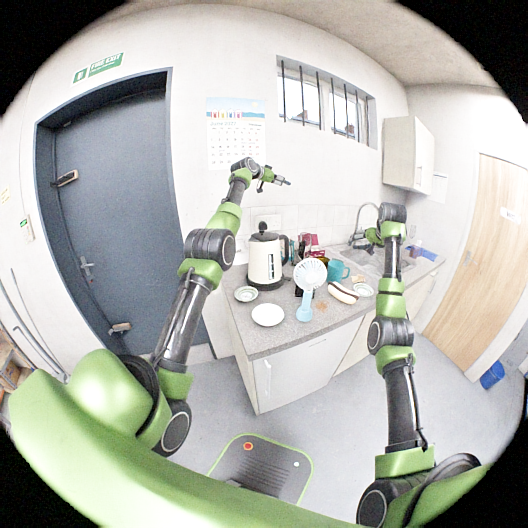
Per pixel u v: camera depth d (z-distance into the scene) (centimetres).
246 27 28.4
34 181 28.2
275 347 47.3
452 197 81.8
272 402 83.6
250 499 5.0
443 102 42.1
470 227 72.3
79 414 5.9
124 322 109.3
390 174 100.5
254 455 53.7
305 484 37.2
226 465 47.8
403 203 133.6
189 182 70.6
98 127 46.5
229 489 6.0
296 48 42.9
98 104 36.1
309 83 68.2
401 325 30.0
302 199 95.6
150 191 80.4
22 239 34.2
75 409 6.1
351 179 100.2
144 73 31.9
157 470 5.3
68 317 68.5
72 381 8.8
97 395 9.1
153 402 14.5
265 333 51.7
